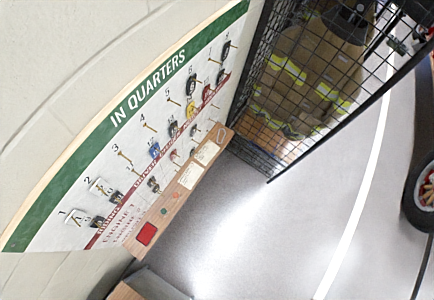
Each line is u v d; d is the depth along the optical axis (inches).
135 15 11.16
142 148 21.67
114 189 21.01
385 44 124.33
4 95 6.86
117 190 21.32
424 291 64.92
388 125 94.93
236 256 66.41
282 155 60.99
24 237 11.22
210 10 17.91
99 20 9.26
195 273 63.11
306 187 77.62
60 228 15.13
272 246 68.70
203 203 71.56
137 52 13.57
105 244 27.64
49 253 16.53
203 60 21.75
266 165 73.95
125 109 15.06
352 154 85.41
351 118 34.12
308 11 44.69
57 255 18.14
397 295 64.28
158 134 23.27
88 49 9.86
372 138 90.19
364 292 64.56
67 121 11.50
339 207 76.15
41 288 17.62
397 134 93.82
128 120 16.30
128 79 14.56
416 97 108.55
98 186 16.55
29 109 8.54
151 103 17.96
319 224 73.01
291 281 64.82
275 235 70.15
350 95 31.58
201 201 71.72
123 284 35.33
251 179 76.42
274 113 46.56
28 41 6.59
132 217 32.37
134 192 26.92
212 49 21.90
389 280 66.69
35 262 14.84
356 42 26.91
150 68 15.27
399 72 22.92
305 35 31.67
